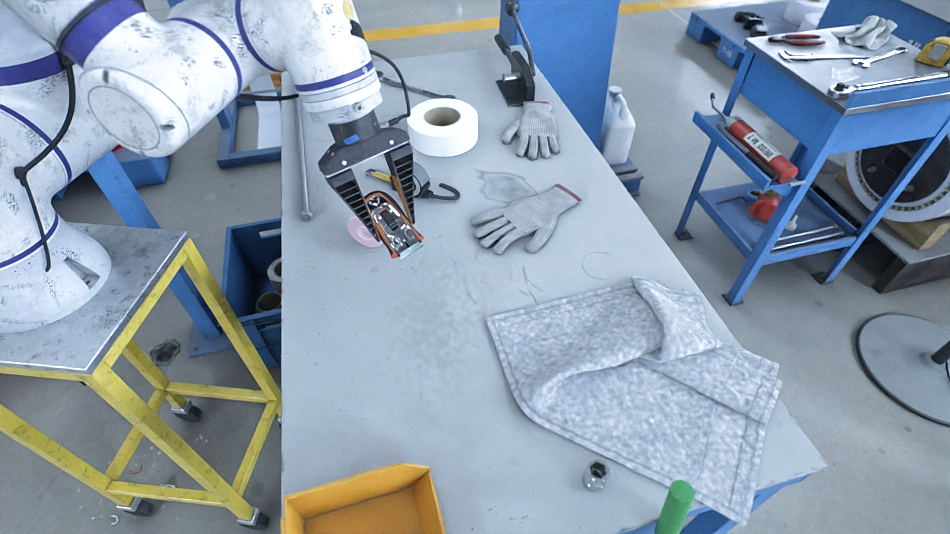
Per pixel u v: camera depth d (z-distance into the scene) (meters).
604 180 1.050
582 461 0.652
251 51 0.584
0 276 0.726
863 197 1.907
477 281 0.860
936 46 1.377
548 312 0.810
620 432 0.674
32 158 0.719
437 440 0.670
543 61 1.780
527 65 1.236
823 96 1.307
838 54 1.456
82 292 0.807
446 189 1.027
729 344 0.764
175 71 0.505
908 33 2.127
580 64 1.826
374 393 0.716
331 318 0.805
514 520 0.604
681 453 0.656
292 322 0.799
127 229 0.933
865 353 1.692
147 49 0.499
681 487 0.544
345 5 0.568
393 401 0.708
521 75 1.247
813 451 0.663
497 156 1.105
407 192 0.748
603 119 2.147
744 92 1.591
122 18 0.489
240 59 0.579
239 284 1.677
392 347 0.769
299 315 0.808
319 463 0.648
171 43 0.516
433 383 0.727
